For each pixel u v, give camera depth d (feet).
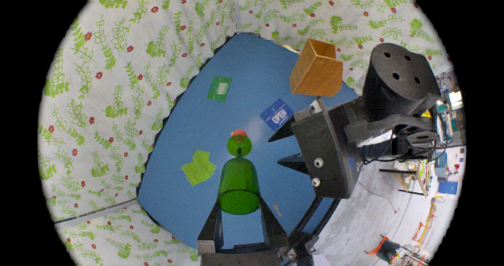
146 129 1.640
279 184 1.856
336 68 1.175
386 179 4.581
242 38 2.171
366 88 0.261
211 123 1.961
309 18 1.249
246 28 2.084
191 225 1.769
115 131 1.022
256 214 1.803
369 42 0.919
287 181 1.860
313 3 0.935
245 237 1.752
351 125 0.221
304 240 1.591
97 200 0.779
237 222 1.787
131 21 0.436
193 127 1.956
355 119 0.362
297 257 1.266
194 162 1.876
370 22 0.641
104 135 0.832
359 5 0.522
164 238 1.506
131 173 1.525
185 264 1.238
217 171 1.880
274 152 1.909
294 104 1.992
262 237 1.751
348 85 2.020
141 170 1.772
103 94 0.655
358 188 4.591
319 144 0.243
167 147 1.921
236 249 0.465
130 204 1.531
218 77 2.042
